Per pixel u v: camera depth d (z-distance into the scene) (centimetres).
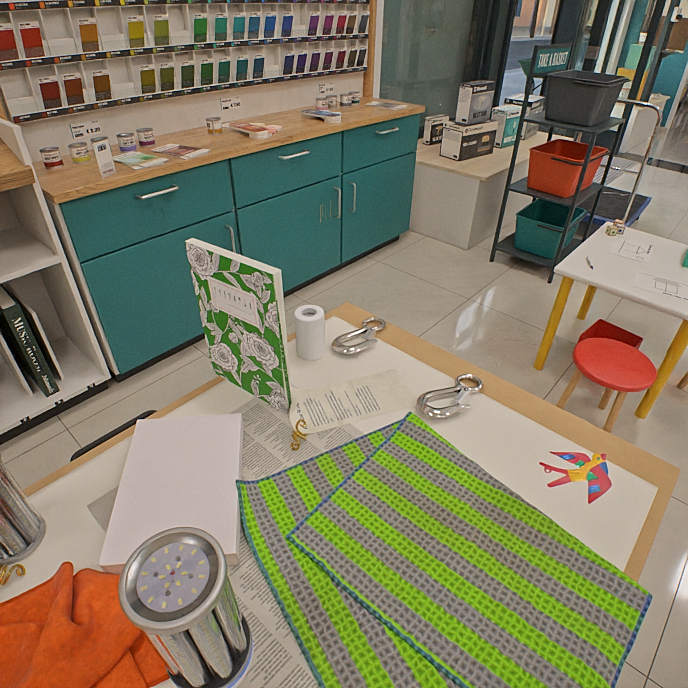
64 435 161.1
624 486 52.8
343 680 37.0
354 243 249.9
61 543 46.4
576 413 172.8
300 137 189.2
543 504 51.0
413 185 288.1
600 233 190.1
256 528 47.9
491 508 49.9
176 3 164.5
